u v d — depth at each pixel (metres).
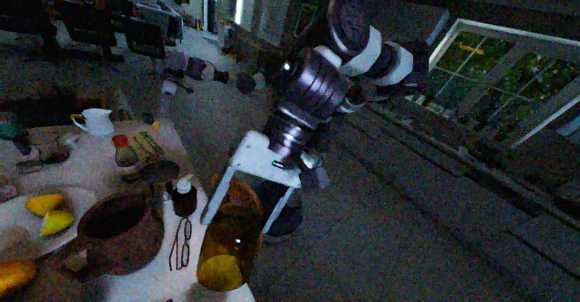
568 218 1.481
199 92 3.092
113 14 2.560
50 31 2.194
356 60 0.237
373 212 2.048
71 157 0.567
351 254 1.548
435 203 2.182
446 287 1.576
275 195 0.269
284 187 0.263
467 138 2.269
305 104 0.211
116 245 0.313
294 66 0.199
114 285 0.375
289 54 4.114
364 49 0.216
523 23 1.804
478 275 1.791
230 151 0.225
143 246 0.361
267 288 1.172
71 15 2.140
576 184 1.673
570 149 1.738
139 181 0.572
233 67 4.892
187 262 0.439
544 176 1.883
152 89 2.698
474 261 1.925
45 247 0.381
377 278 1.451
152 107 2.343
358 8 0.202
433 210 2.212
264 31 4.913
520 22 1.816
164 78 0.694
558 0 1.605
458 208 2.024
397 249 1.740
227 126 2.527
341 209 1.933
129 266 0.355
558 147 1.786
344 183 2.311
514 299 1.695
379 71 0.296
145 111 2.233
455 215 2.057
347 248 1.583
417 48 0.317
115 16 2.581
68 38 3.198
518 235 1.721
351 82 0.778
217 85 3.573
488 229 1.871
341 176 2.413
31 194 0.443
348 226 1.779
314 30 0.212
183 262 0.417
